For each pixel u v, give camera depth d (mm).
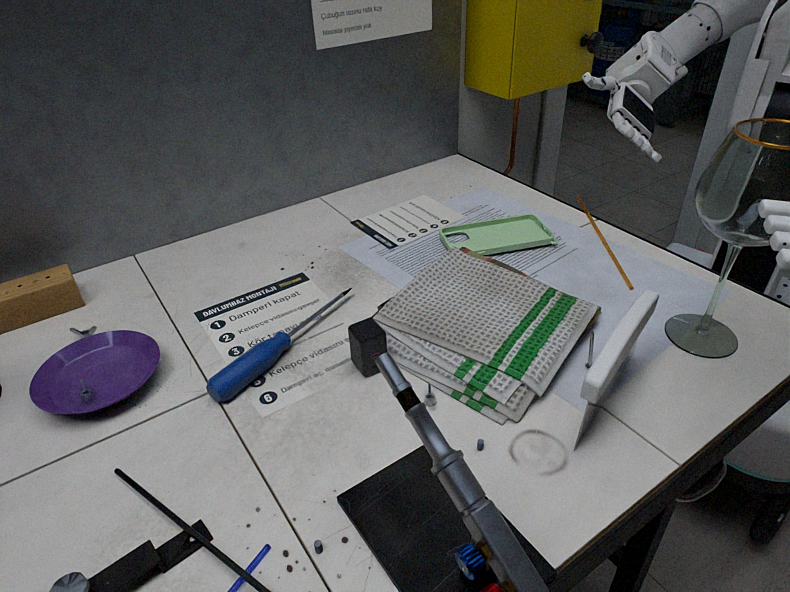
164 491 478
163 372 599
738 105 952
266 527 448
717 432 511
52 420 548
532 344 570
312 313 675
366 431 524
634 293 686
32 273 733
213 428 533
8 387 587
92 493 479
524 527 441
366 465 493
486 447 505
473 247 774
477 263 688
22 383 592
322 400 558
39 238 718
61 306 685
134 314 684
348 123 900
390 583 408
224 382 549
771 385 556
